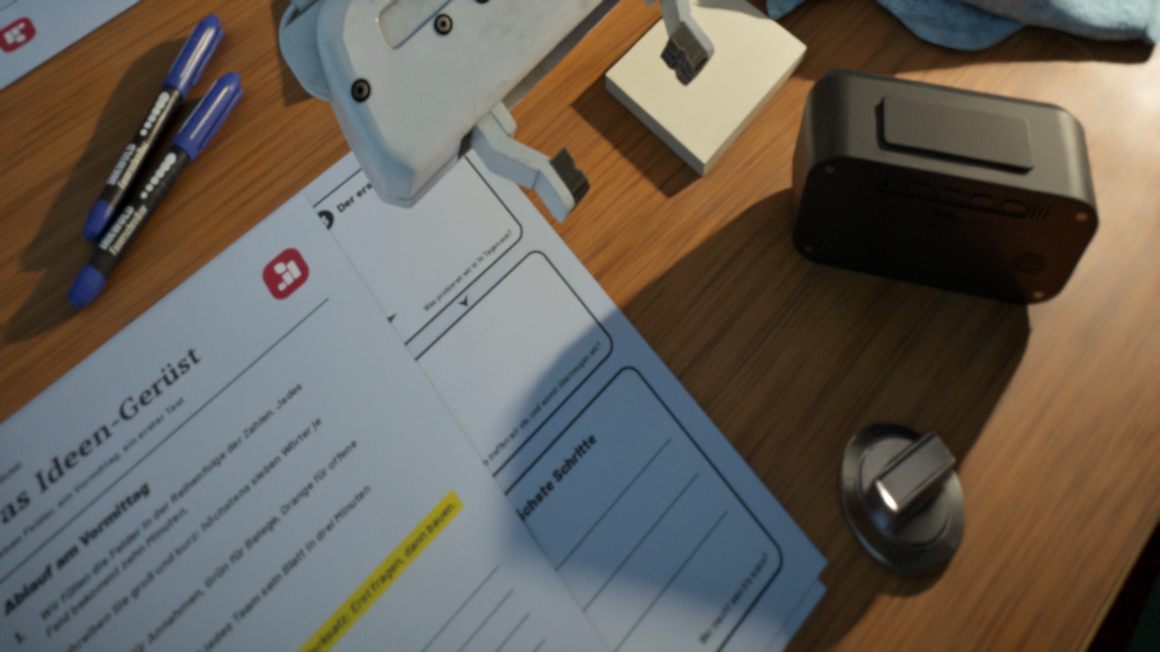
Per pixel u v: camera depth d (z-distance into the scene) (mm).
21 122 560
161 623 395
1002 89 549
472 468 429
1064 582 394
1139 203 501
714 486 421
